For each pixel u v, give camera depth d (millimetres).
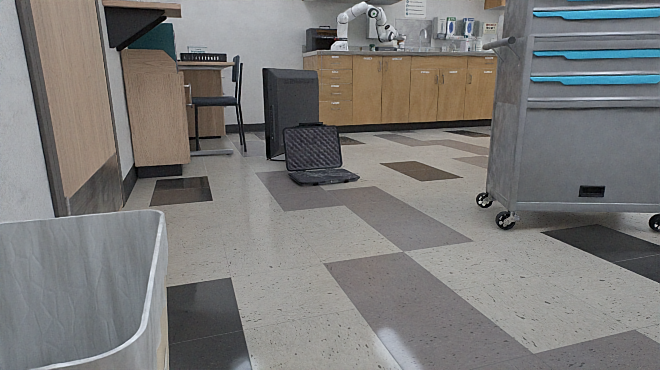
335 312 1125
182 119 2662
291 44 4933
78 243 597
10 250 573
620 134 1618
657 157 1630
